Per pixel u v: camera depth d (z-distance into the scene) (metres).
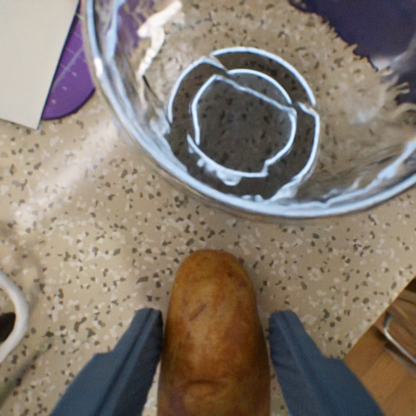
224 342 0.116
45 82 0.165
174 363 0.118
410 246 0.174
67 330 0.164
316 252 0.172
